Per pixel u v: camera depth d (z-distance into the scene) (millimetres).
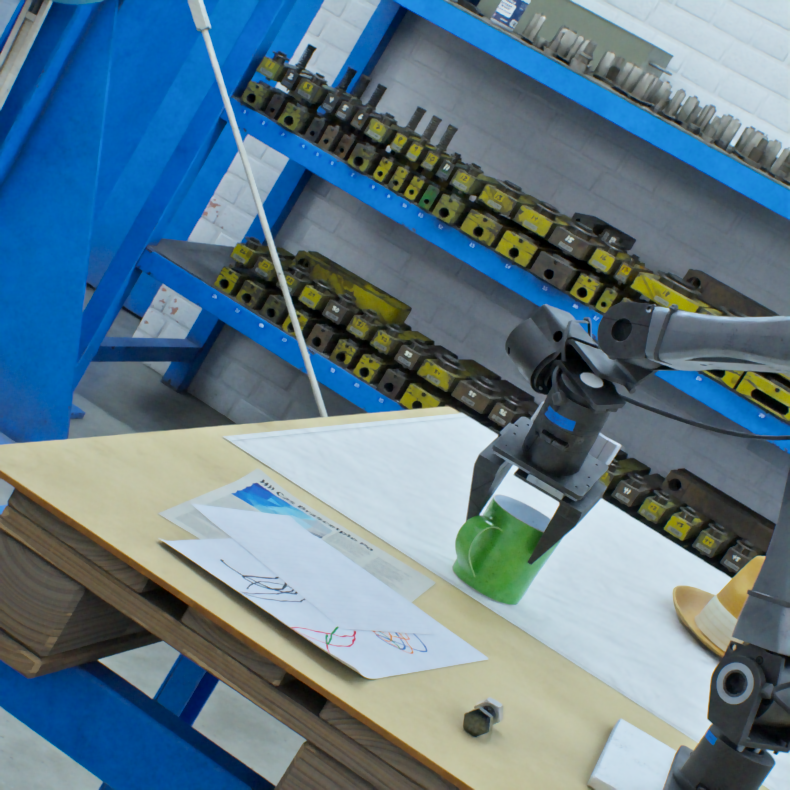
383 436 2534
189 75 6236
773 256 5220
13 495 1740
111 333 5991
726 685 1775
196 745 1791
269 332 4957
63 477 1794
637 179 5340
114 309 5128
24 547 1742
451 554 2188
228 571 1779
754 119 5233
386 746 1628
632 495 4619
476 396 4764
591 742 1843
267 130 4950
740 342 1858
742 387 4544
